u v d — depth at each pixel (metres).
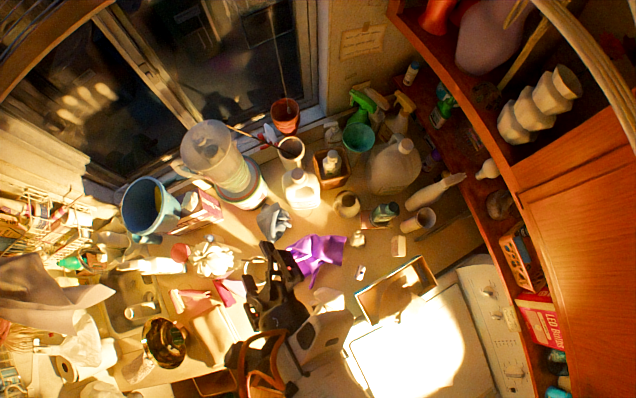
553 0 0.136
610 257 0.195
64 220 0.535
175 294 0.821
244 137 0.874
